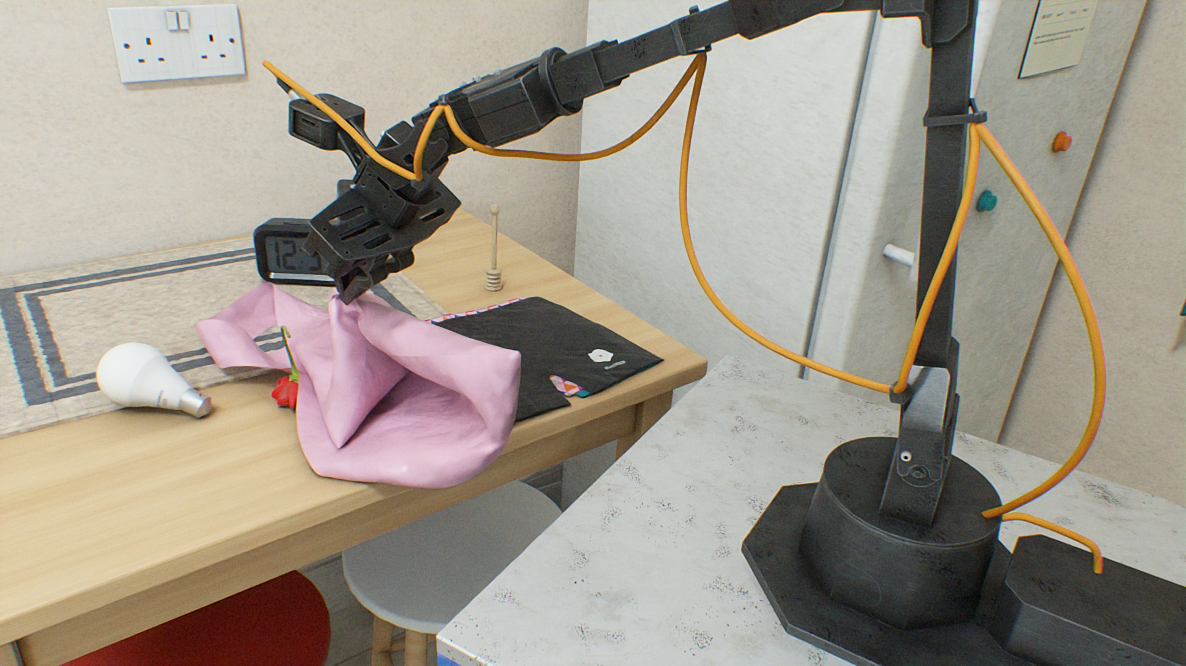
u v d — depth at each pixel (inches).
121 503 29.32
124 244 46.32
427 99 53.46
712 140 49.60
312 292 42.99
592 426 39.32
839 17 41.37
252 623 40.63
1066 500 30.84
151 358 33.11
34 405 33.47
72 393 34.31
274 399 35.13
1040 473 32.13
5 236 42.92
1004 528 29.29
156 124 44.92
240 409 34.39
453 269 46.74
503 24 54.54
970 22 19.34
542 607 24.89
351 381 31.39
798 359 24.00
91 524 28.39
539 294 44.84
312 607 41.76
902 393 22.27
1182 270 56.31
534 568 26.20
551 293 45.03
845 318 45.49
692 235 52.80
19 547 27.33
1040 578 24.17
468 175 57.43
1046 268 57.42
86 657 38.54
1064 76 48.37
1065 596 23.64
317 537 32.38
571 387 37.04
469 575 44.11
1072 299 62.07
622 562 26.66
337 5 47.97
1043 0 43.70
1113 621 22.97
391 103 52.15
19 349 36.80
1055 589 23.84
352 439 32.09
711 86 48.66
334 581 63.50
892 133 40.89
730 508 29.20
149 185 45.89
